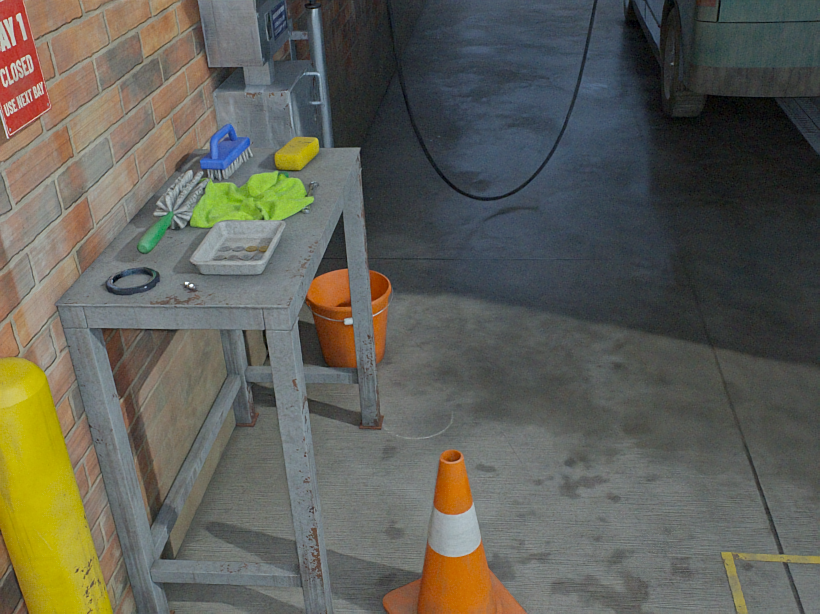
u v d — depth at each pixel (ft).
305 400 6.010
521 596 7.182
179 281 5.876
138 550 6.663
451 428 9.097
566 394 9.510
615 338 10.419
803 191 13.773
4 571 5.183
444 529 6.431
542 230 13.025
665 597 7.113
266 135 8.690
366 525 7.952
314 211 6.763
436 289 11.640
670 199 13.759
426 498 8.217
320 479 8.514
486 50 21.999
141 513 6.615
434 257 12.439
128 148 6.735
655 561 7.440
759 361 9.880
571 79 19.528
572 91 18.772
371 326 8.655
